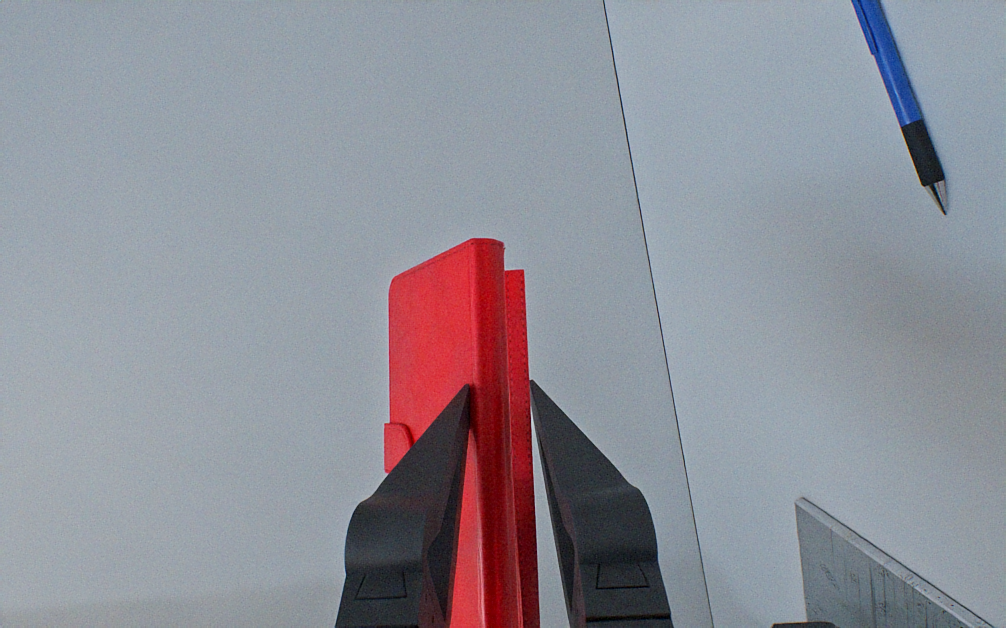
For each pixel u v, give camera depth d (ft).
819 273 1.299
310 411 1.859
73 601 1.791
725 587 2.360
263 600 1.972
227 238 1.666
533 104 1.824
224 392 1.768
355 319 1.829
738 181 1.465
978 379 1.015
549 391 2.093
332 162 1.697
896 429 1.230
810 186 1.242
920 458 1.193
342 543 2.005
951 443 1.110
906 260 1.077
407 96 1.712
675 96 1.606
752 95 1.321
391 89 1.695
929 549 1.249
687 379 2.089
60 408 1.650
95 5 1.450
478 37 1.728
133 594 1.840
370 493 1.989
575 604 0.465
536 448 2.136
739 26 1.291
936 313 1.052
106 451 1.713
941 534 1.205
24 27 1.421
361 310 1.827
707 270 1.733
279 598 1.987
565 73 1.829
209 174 1.613
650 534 0.417
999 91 0.841
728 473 2.019
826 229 1.238
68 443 1.678
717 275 1.691
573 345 2.075
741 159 1.427
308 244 1.733
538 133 1.851
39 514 1.702
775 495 1.772
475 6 1.705
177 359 1.707
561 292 2.011
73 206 1.540
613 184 1.968
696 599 2.563
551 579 2.304
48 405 1.639
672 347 2.122
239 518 1.878
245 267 1.699
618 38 1.794
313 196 1.705
